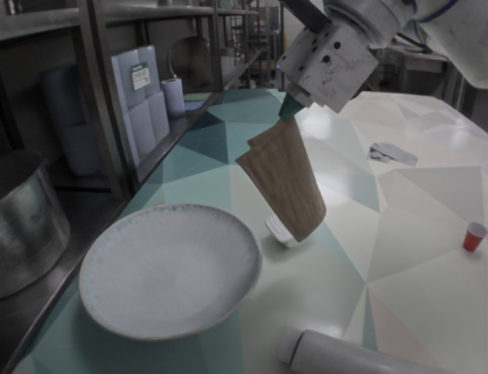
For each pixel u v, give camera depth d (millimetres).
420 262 525
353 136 1059
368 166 861
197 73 1990
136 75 959
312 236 615
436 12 266
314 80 291
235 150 992
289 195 403
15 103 911
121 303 434
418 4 263
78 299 485
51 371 358
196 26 2746
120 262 505
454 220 621
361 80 299
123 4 836
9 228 489
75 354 389
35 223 550
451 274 488
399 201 701
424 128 1124
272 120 1230
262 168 388
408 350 377
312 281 513
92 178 969
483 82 307
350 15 271
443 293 455
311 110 1331
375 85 3804
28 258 536
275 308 469
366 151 948
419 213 655
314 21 289
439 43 308
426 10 271
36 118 1029
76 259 632
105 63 688
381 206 689
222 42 3931
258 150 375
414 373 293
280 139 371
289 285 509
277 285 511
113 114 762
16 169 706
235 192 774
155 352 403
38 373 352
